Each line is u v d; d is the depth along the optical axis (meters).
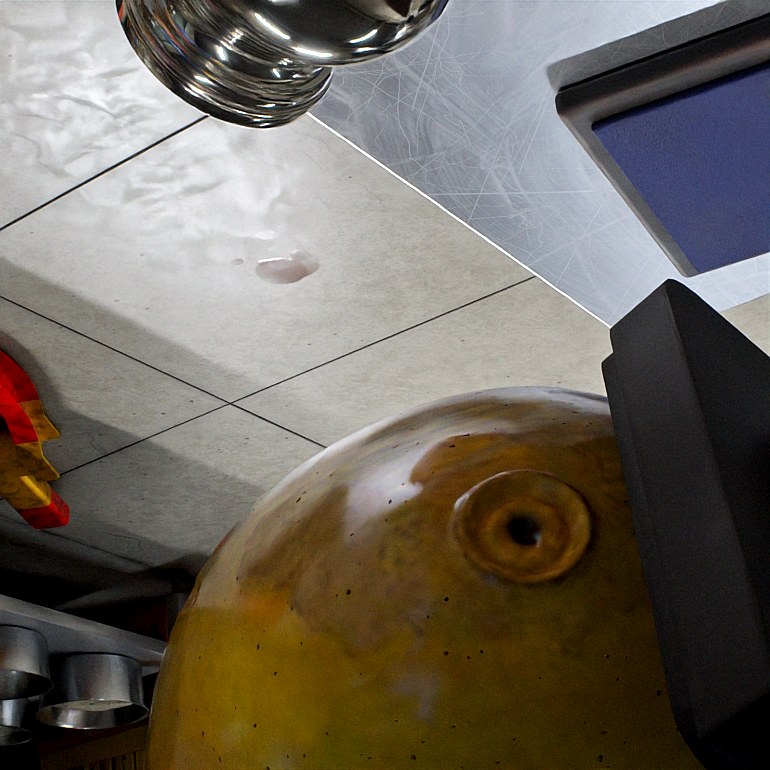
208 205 2.009
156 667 3.130
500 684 0.094
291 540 0.106
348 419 2.618
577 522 0.099
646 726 0.096
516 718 0.094
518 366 2.500
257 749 0.102
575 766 0.094
